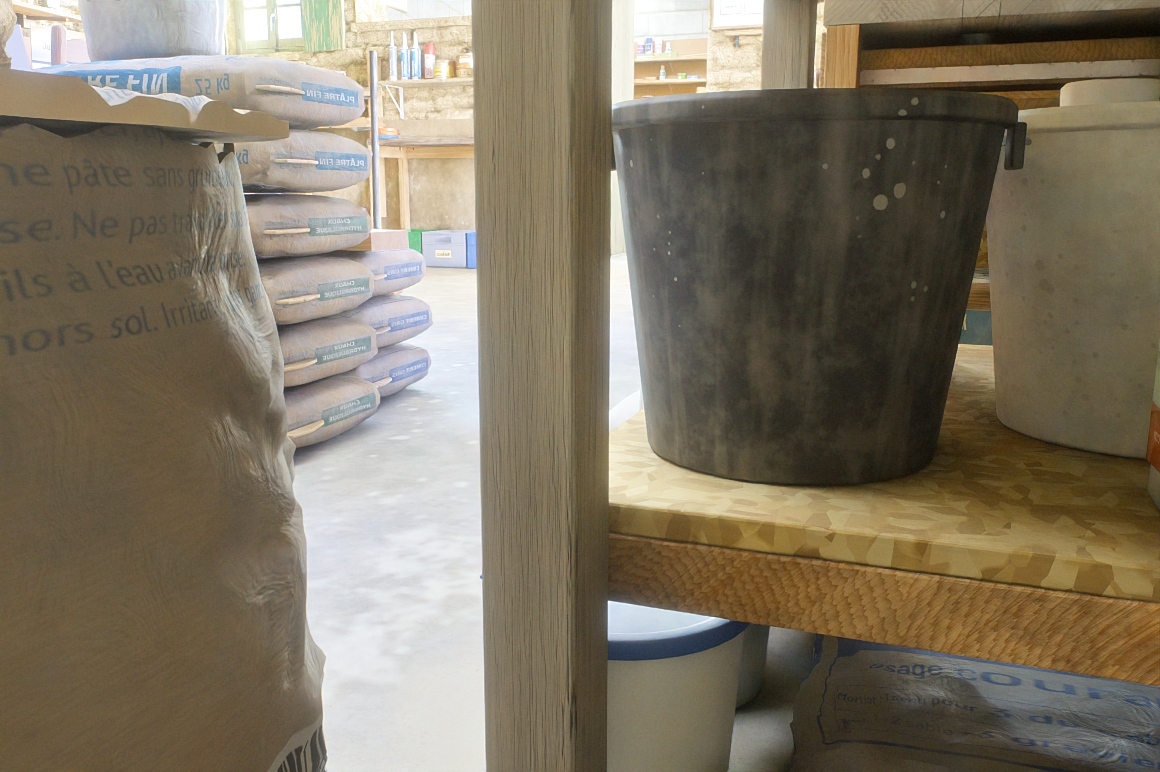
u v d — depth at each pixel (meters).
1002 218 0.751
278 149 1.678
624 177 0.667
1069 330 0.708
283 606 0.382
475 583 1.244
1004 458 0.705
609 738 0.681
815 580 0.565
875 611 0.556
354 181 1.916
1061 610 0.521
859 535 0.553
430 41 6.429
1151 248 0.658
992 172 0.629
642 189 0.643
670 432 0.678
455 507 1.540
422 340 3.227
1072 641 0.521
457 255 6.140
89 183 0.292
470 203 6.512
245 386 0.363
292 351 1.770
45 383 0.277
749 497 0.614
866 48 1.587
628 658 0.656
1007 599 0.529
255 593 0.367
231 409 0.358
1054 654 0.526
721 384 0.632
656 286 0.653
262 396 0.382
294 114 1.741
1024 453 0.718
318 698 0.417
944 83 1.384
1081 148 0.670
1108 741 0.679
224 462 0.350
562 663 0.565
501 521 0.563
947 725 0.707
